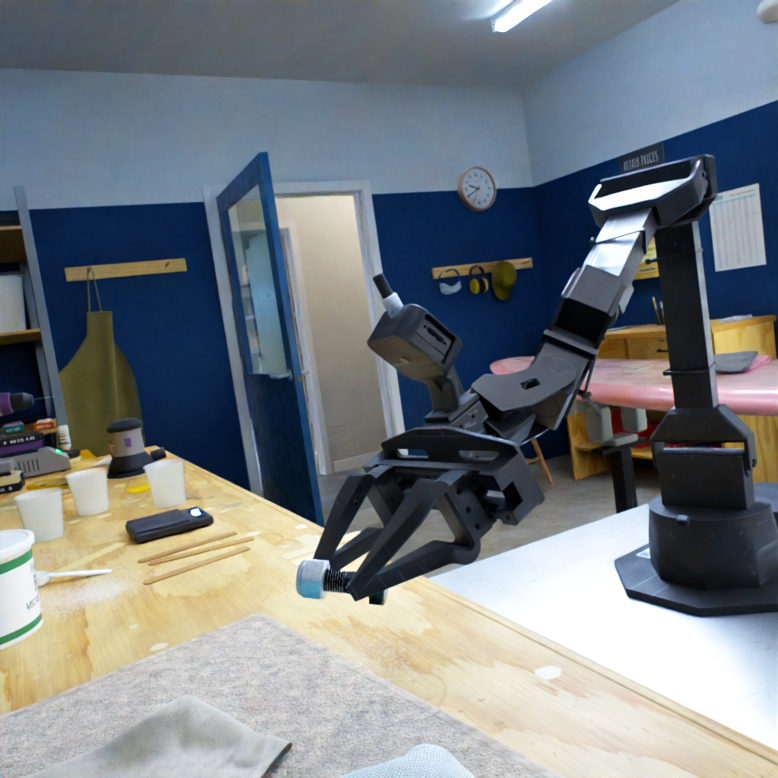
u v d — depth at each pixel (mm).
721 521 712
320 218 5732
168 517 1155
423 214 4661
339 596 765
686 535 729
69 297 3637
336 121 4354
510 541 3525
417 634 648
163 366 3865
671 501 780
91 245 3685
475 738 471
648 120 4155
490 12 3649
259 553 959
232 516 1183
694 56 3831
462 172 4808
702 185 651
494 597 800
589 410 2129
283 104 4188
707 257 3964
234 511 1216
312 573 411
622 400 1839
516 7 3561
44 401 3584
